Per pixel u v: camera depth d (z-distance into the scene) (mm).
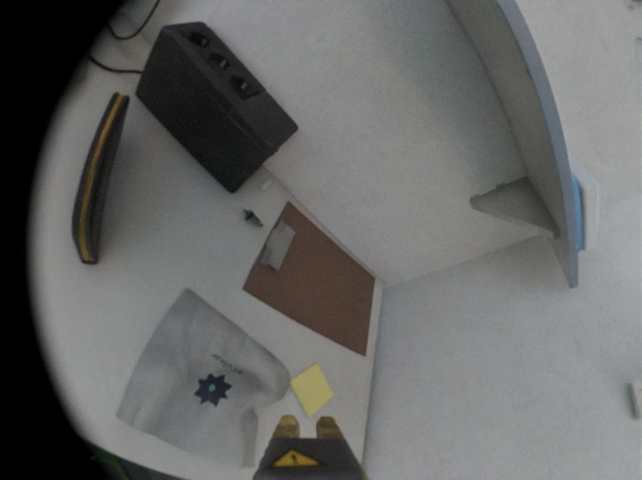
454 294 586
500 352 429
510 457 289
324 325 465
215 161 322
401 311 650
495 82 291
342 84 346
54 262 108
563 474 220
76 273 134
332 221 571
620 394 243
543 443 274
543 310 426
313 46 298
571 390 303
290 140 425
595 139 348
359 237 602
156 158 259
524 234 546
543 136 217
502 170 435
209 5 216
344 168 466
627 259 359
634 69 227
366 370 520
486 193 474
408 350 557
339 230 591
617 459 182
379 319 677
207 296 290
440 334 537
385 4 248
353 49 303
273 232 425
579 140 359
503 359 416
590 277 397
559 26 226
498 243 576
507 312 473
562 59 264
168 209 268
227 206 364
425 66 317
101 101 166
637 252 349
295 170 475
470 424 368
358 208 537
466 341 488
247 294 350
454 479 309
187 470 159
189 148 302
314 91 356
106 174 144
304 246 494
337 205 535
